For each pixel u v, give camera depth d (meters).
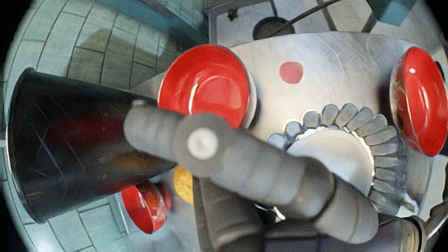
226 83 0.187
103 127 0.112
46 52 0.093
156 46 0.435
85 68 0.216
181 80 0.192
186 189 0.204
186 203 0.254
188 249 0.266
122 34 0.300
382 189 0.102
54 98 0.060
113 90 0.148
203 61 0.179
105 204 0.250
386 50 0.101
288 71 0.170
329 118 0.131
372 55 0.116
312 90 0.162
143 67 0.394
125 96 0.159
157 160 0.191
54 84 0.062
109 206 0.258
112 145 0.120
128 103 0.155
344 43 0.135
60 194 0.058
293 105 0.173
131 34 0.333
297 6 0.504
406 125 0.065
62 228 0.109
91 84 0.118
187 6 0.580
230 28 0.662
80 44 0.184
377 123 0.094
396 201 0.069
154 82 0.283
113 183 0.127
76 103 0.085
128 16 0.301
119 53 0.305
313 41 0.155
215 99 0.194
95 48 0.230
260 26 0.579
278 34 0.551
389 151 0.092
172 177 0.265
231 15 0.618
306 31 0.506
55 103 0.061
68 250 0.091
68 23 0.123
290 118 0.176
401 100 0.067
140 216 0.260
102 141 0.109
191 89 0.206
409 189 0.084
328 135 0.154
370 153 0.127
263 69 0.187
